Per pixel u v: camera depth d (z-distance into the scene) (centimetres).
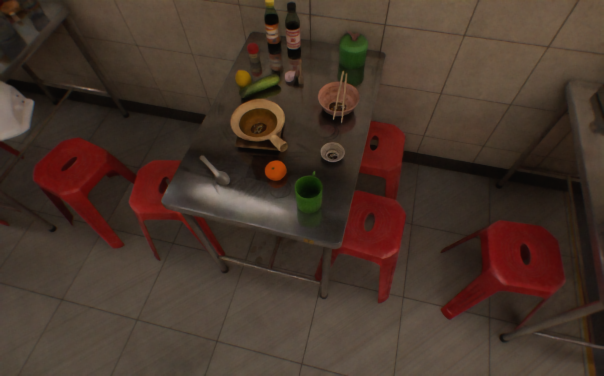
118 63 201.9
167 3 160.3
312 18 149.3
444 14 134.6
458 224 193.4
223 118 135.2
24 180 212.7
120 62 200.8
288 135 130.5
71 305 175.5
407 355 161.5
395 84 167.6
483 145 187.6
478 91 159.8
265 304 174.1
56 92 241.6
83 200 161.1
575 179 192.3
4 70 150.5
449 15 134.5
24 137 229.1
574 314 117.1
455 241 188.6
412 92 169.2
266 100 127.7
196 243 190.7
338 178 120.9
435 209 198.3
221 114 136.2
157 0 160.2
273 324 169.3
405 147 203.4
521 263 135.9
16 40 160.1
